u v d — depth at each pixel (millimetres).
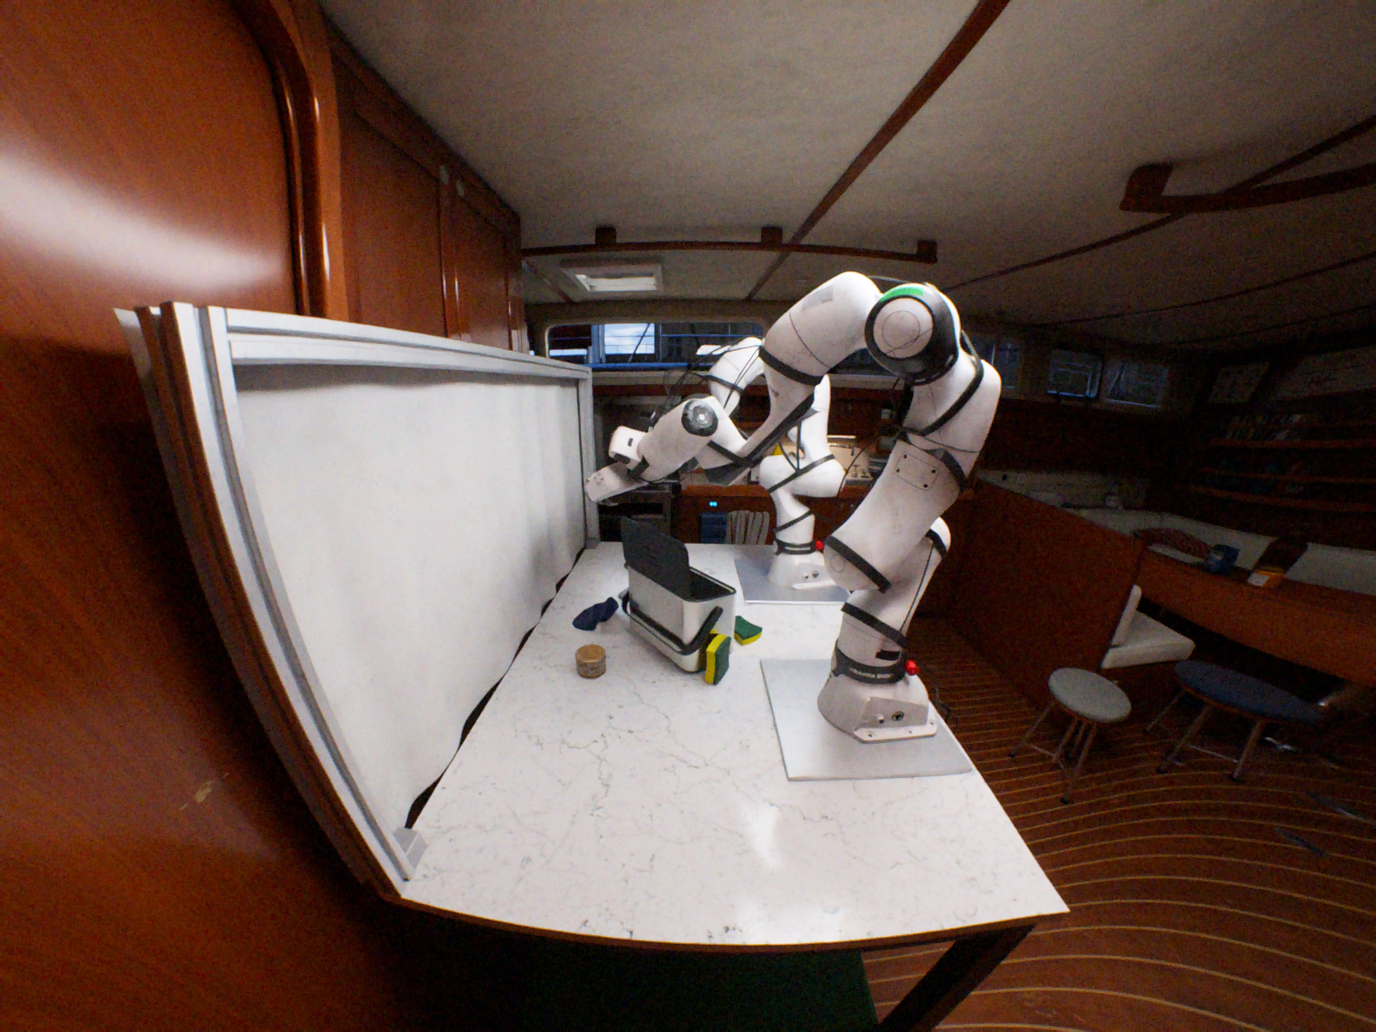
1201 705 1613
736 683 853
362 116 454
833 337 547
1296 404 1866
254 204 322
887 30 416
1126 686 1498
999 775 1462
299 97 333
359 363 424
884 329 451
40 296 205
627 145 755
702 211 1103
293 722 322
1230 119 539
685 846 522
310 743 332
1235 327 1588
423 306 697
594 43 462
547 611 1140
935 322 418
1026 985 796
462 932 525
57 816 211
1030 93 486
